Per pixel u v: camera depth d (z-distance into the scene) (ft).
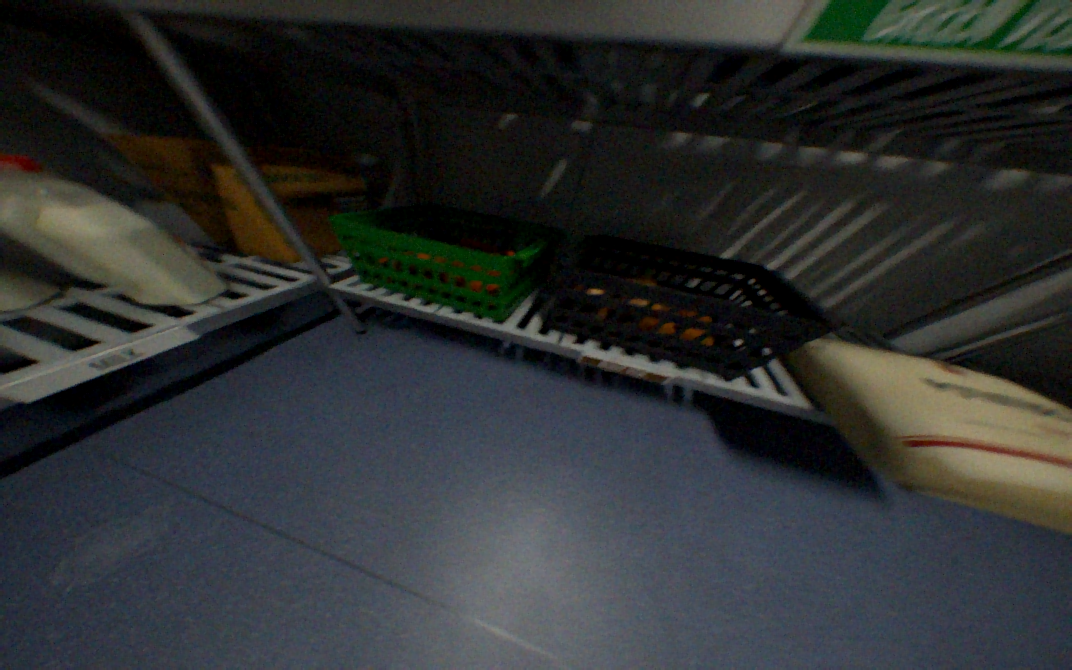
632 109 1.437
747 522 1.340
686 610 1.039
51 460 1.210
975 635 1.078
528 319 2.763
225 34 1.008
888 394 1.054
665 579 1.112
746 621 1.033
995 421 0.905
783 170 1.571
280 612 0.914
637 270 2.404
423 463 1.396
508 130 1.827
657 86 1.018
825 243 1.803
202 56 1.664
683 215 1.927
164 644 0.832
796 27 0.457
